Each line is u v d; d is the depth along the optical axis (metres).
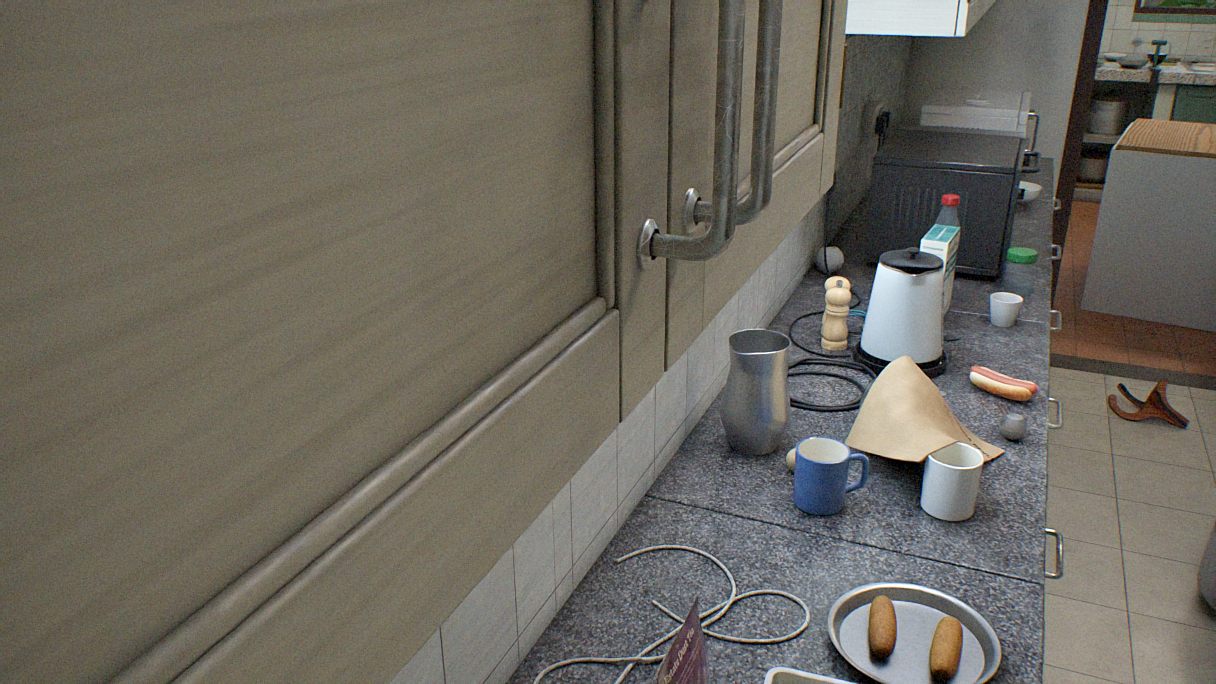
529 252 0.331
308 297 0.228
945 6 1.940
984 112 3.122
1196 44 6.186
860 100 2.798
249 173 0.205
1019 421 1.605
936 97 3.332
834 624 1.173
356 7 0.229
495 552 0.324
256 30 0.201
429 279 0.275
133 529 0.190
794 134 0.681
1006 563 1.308
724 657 1.146
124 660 0.193
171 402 0.194
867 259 2.450
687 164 0.448
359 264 0.245
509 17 0.295
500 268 0.313
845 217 2.861
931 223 2.351
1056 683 2.280
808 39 0.678
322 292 0.233
